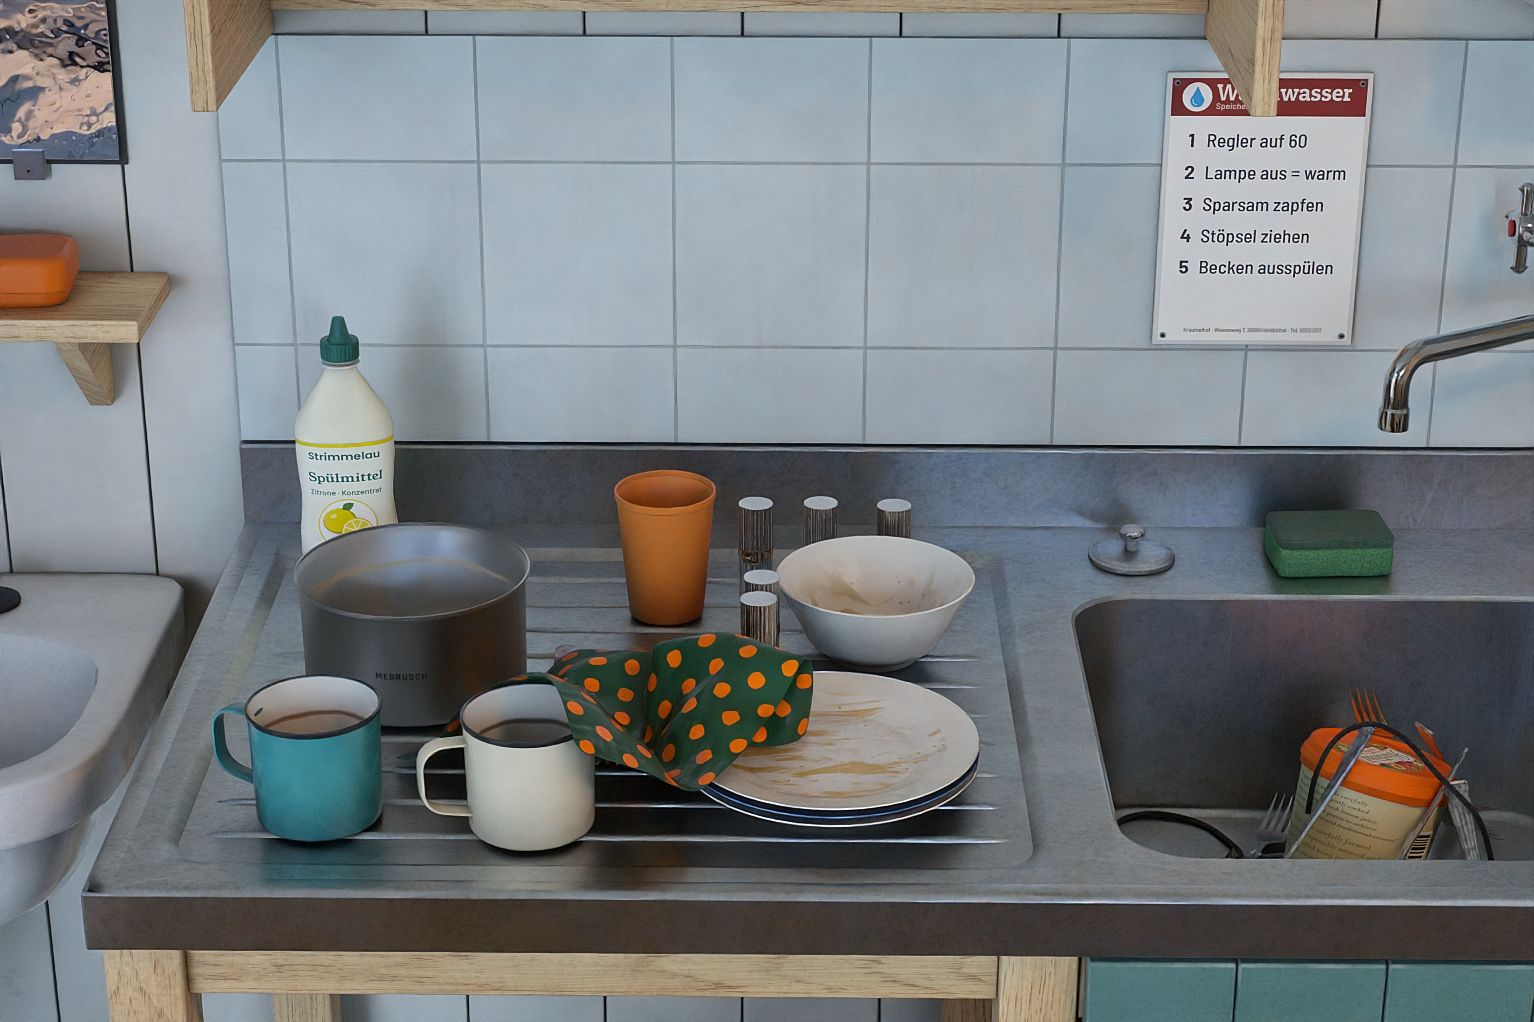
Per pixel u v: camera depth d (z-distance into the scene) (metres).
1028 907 1.787
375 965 1.843
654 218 2.234
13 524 2.348
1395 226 2.230
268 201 2.232
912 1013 2.519
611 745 1.822
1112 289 2.252
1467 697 2.228
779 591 2.054
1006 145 2.209
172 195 2.239
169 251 2.257
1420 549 2.285
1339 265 2.237
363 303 2.263
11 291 2.164
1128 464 2.303
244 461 2.309
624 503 2.125
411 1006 2.521
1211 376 2.279
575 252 2.245
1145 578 2.232
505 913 1.792
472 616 1.986
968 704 2.045
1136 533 2.250
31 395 2.304
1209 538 2.305
